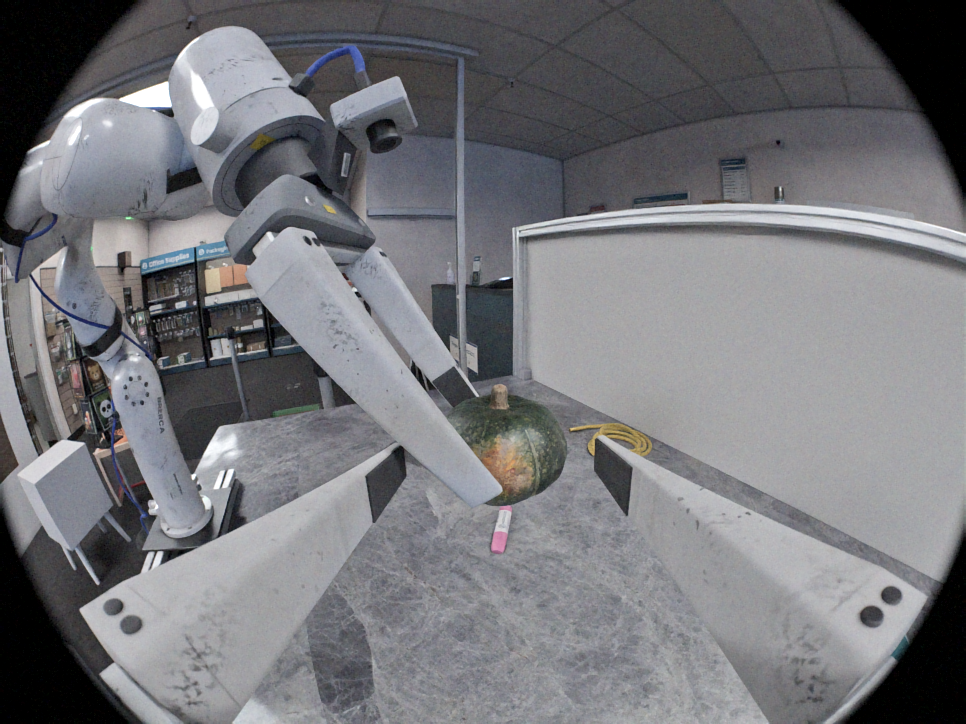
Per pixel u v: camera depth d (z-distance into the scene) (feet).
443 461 0.415
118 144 0.192
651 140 9.179
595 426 2.823
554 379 3.804
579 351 3.349
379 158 10.147
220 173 0.317
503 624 1.089
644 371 2.623
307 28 3.371
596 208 12.593
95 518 2.151
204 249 12.797
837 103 2.752
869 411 0.941
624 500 0.317
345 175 0.453
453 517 1.788
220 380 12.303
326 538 0.223
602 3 3.183
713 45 3.393
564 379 3.638
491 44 5.035
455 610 1.162
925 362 0.559
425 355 0.652
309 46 3.785
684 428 2.300
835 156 3.698
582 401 3.413
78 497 1.886
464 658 0.923
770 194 6.043
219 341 14.861
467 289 6.960
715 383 2.012
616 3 3.095
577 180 13.182
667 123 8.036
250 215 0.271
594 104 7.764
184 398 9.922
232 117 0.272
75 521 1.645
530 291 3.961
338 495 0.260
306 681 0.702
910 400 0.663
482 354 6.758
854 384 1.041
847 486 1.042
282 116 0.318
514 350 4.263
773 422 1.595
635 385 2.734
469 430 0.495
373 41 4.293
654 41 4.016
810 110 3.709
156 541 0.978
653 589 1.166
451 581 1.328
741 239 1.627
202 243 13.417
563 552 1.491
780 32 1.921
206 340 14.107
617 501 0.339
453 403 0.680
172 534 1.054
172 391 10.625
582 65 5.665
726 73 4.204
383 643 0.960
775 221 1.290
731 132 6.378
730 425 1.916
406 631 1.034
